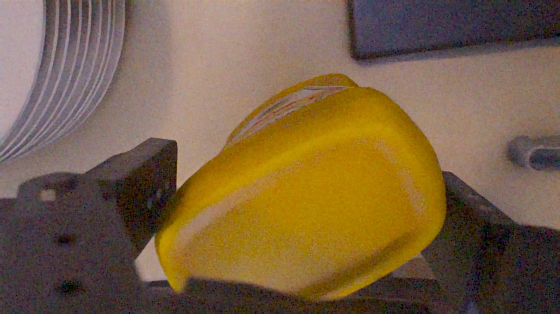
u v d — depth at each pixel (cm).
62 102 17.9
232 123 22.7
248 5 20.9
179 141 23.1
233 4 20.9
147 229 9.3
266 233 8.6
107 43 18.6
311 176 8.2
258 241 8.6
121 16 19.8
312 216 8.4
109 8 18.1
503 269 5.7
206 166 9.5
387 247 8.5
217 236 8.6
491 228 7.6
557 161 21.4
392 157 7.9
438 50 19.8
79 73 17.4
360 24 19.2
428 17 19.0
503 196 23.1
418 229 8.3
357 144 7.9
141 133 23.1
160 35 21.6
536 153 22.4
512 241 6.6
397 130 7.8
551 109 21.7
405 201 8.2
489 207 8.2
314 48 21.4
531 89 21.4
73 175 6.8
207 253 8.8
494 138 22.2
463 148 22.5
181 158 23.4
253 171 8.1
